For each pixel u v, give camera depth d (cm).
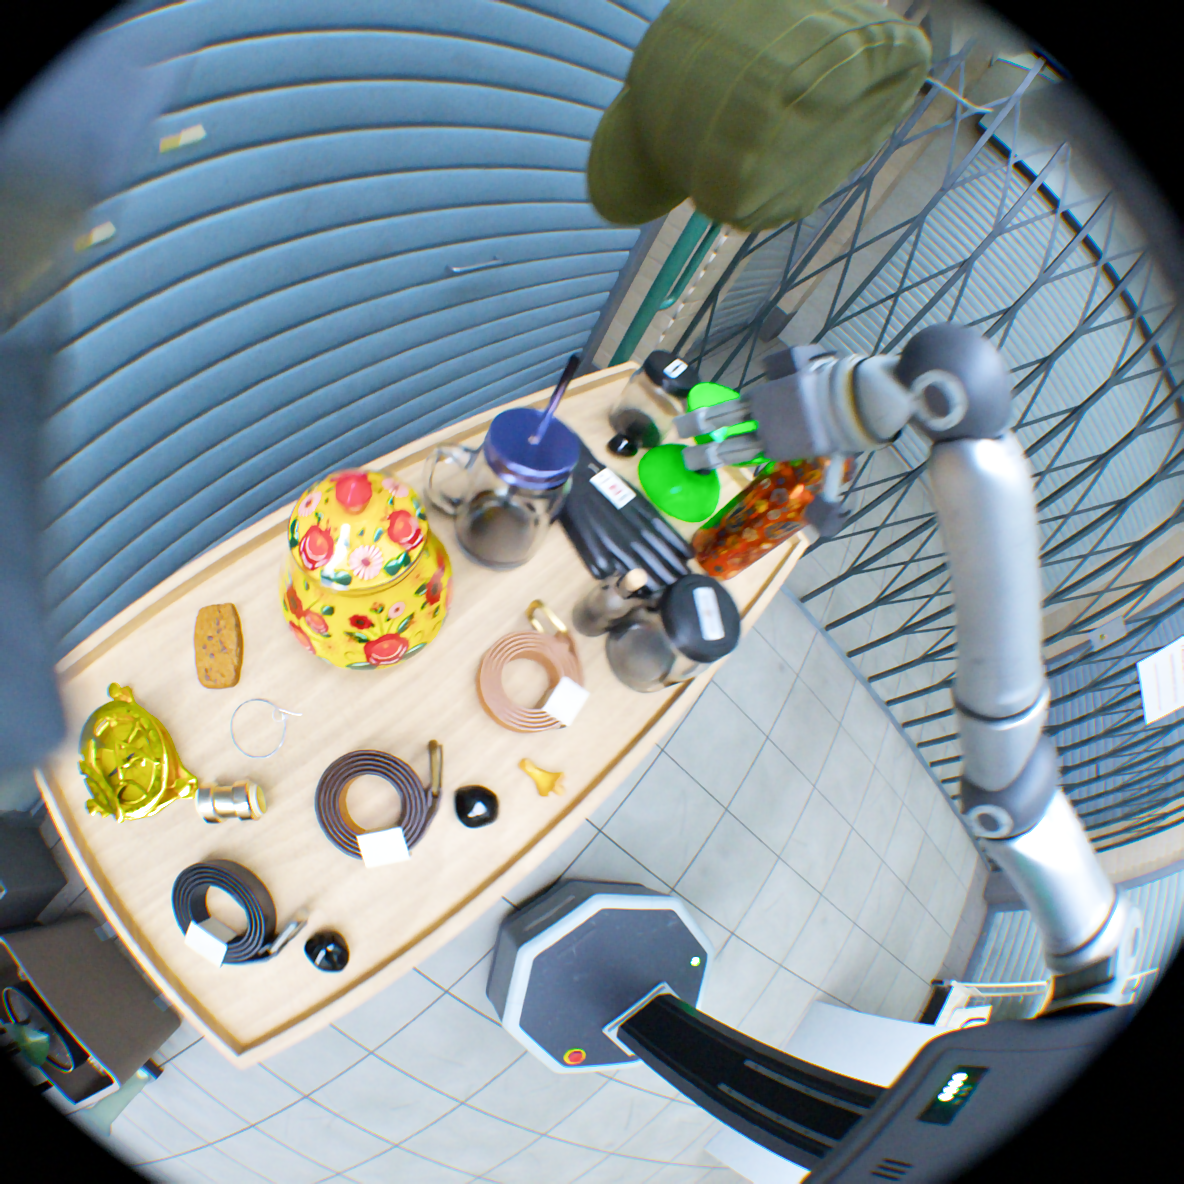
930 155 117.8
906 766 152.5
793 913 109.6
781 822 123.6
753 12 5.9
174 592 30.6
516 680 39.4
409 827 28.3
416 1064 62.6
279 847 26.8
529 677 39.9
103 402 33.7
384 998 70.9
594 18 27.6
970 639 19.5
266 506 79.9
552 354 123.6
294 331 53.9
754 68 8.5
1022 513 14.5
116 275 23.8
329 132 29.7
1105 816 87.8
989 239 48.4
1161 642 94.1
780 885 113.3
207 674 29.3
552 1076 68.9
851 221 178.4
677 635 33.2
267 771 29.1
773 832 121.2
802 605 167.5
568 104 45.4
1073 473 166.7
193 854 23.6
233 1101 33.7
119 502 45.9
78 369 27.2
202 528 67.0
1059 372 142.0
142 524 52.9
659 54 10.4
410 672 36.7
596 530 45.8
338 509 24.7
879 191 150.4
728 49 8.4
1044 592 225.6
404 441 103.4
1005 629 16.9
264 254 39.0
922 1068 11.5
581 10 25.3
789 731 139.9
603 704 40.9
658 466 53.0
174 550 63.6
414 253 58.5
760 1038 84.3
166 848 22.7
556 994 64.6
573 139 54.4
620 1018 63.7
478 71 31.7
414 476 45.1
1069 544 71.5
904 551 223.7
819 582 178.3
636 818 111.9
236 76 14.2
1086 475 58.8
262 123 22.3
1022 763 17.2
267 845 26.5
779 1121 20.9
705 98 11.4
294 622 29.5
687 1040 49.0
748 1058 37.6
